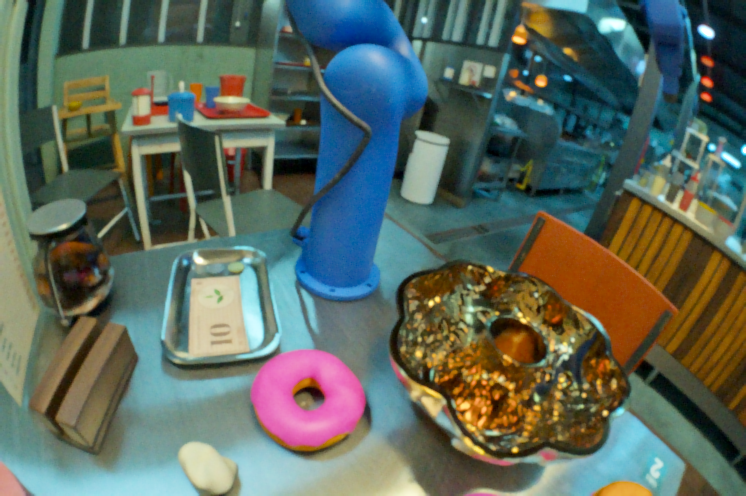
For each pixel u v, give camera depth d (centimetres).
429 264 55.8
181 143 93.5
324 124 35.1
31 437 15.9
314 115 273.3
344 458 25.2
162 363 28.9
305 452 25.0
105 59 166.1
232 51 221.2
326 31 30.6
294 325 38.0
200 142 82.6
